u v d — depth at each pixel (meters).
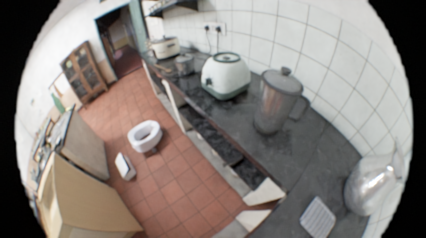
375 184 0.089
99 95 2.386
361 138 0.289
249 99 0.545
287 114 0.331
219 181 1.104
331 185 0.273
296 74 0.491
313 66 0.391
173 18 0.968
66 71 1.166
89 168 0.817
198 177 1.136
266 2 0.341
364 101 0.228
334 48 0.253
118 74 3.045
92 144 1.055
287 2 0.270
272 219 0.254
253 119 0.472
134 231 0.660
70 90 1.607
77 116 0.881
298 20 0.303
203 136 0.906
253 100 0.540
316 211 0.228
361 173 0.164
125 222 0.660
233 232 0.799
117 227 0.513
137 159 1.261
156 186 1.077
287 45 0.434
